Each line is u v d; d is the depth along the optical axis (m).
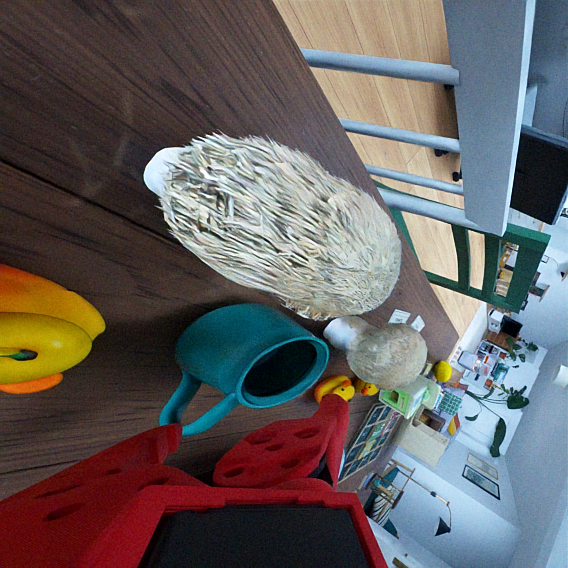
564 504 1.957
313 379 0.219
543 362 7.418
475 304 4.103
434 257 1.899
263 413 0.261
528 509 3.001
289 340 0.174
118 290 0.133
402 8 0.826
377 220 0.136
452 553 2.838
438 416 3.642
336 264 0.119
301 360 0.227
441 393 3.569
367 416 0.508
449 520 2.946
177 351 0.160
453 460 3.928
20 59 0.088
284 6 0.577
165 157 0.117
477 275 3.352
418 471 3.141
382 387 0.297
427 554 2.788
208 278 0.166
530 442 4.381
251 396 0.173
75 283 0.120
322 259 0.112
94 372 0.138
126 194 0.121
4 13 0.083
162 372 0.167
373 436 0.567
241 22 0.130
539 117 1.873
